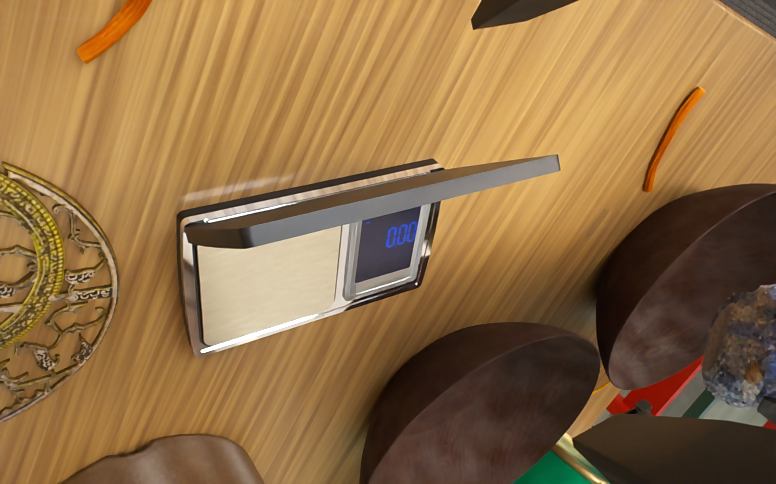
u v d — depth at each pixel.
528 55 0.303
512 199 0.364
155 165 0.241
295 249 0.289
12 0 0.189
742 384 0.294
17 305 0.246
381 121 0.282
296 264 0.295
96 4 0.200
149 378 0.305
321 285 0.312
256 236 0.189
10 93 0.203
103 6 0.201
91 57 0.203
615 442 0.098
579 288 0.469
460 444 0.487
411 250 0.332
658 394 1.024
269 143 0.260
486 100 0.307
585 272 0.459
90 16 0.201
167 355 0.302
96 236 0.244
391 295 0.347
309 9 0.235
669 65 0.363
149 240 0.259
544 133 0.344
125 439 0.322
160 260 0.268
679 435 0.095
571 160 0.370
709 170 0.459
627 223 0.446
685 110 0.389
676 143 0.415
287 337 0.338
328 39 0.246
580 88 0.336
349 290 0.325
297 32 0.238
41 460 0.302
